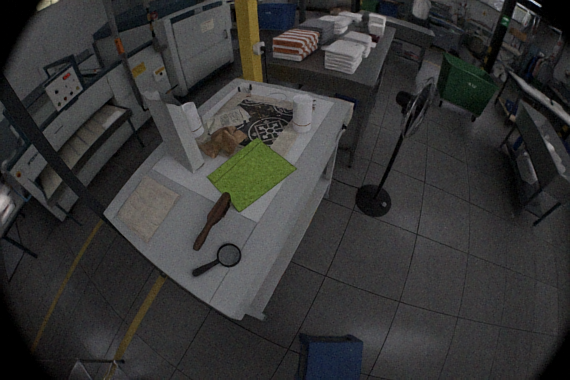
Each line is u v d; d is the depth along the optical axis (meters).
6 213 1.040
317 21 1.852
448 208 1.859
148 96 0.765
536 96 2.051
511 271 1.386
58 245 1.536
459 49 5.335
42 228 1.628
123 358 1.037
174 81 2.636
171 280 1.506
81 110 1.565
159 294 1.425
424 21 6.770
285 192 0.895
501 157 2.310
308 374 0.819
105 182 2.070
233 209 0.851
